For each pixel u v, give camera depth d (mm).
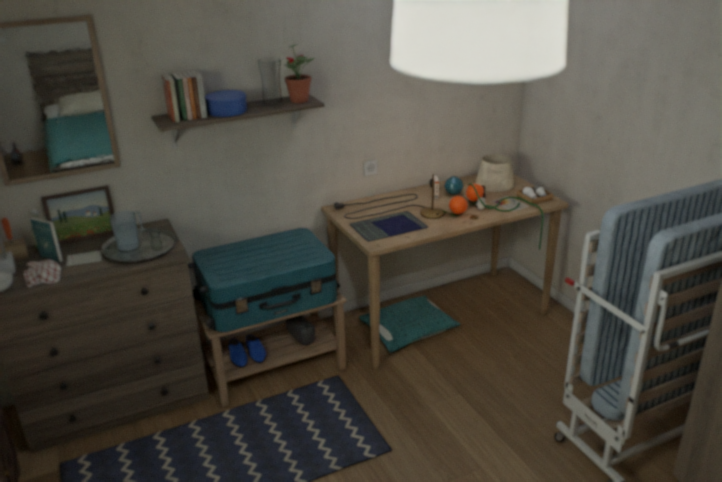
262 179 3657
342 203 3822
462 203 3679
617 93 3516
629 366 2724
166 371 3341
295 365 3792
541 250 4379
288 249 3510
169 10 3111
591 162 3796
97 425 3329
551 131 4042
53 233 3047
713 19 2938
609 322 2877
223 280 3239
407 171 4050
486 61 1219
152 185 3407
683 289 2608
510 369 3725
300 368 3767
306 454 3185
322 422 3371
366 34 3581
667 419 3356
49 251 3110
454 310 4254
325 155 3765
